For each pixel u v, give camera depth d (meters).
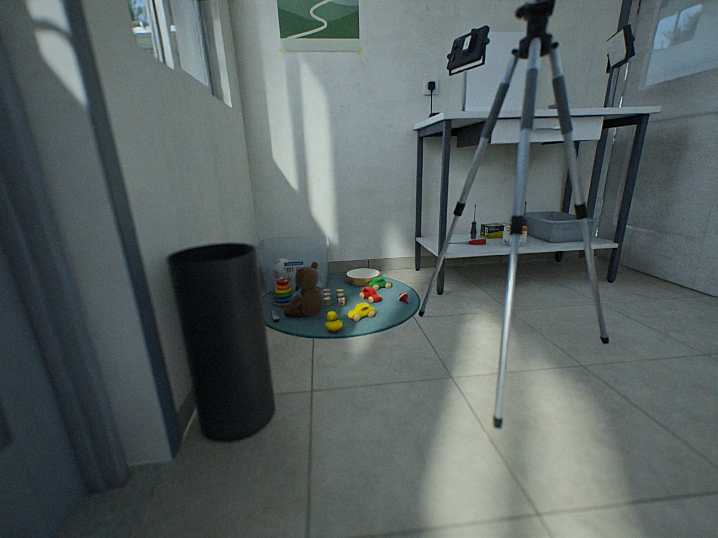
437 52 1.905
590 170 2.200
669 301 1.629
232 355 0.812
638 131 1.669
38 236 0.602
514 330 1.400
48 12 0.562
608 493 0.718
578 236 1.884
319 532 0.658
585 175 2.206
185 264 0.737
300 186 2.030
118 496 0.746
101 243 0.673
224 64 1.596
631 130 2.050
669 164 1.833
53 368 0.661
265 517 0.689
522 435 0.870
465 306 1.644
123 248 0.680
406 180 2.089
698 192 1.698
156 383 0.772
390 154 2.035
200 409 0.868
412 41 1.876
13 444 0.587
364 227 2.145
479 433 0.880
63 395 0.680
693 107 1.701
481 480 0.753
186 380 0.942
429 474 0.770
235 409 0.852
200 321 0.775
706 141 1.653
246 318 0.816
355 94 1.920
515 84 1.981
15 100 0.558
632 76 2.024
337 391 1.059
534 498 0.710
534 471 0.771
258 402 0.888
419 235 2.134
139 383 0.768
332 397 1.033
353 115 1.950
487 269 2.186
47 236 0.604
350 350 1.289
